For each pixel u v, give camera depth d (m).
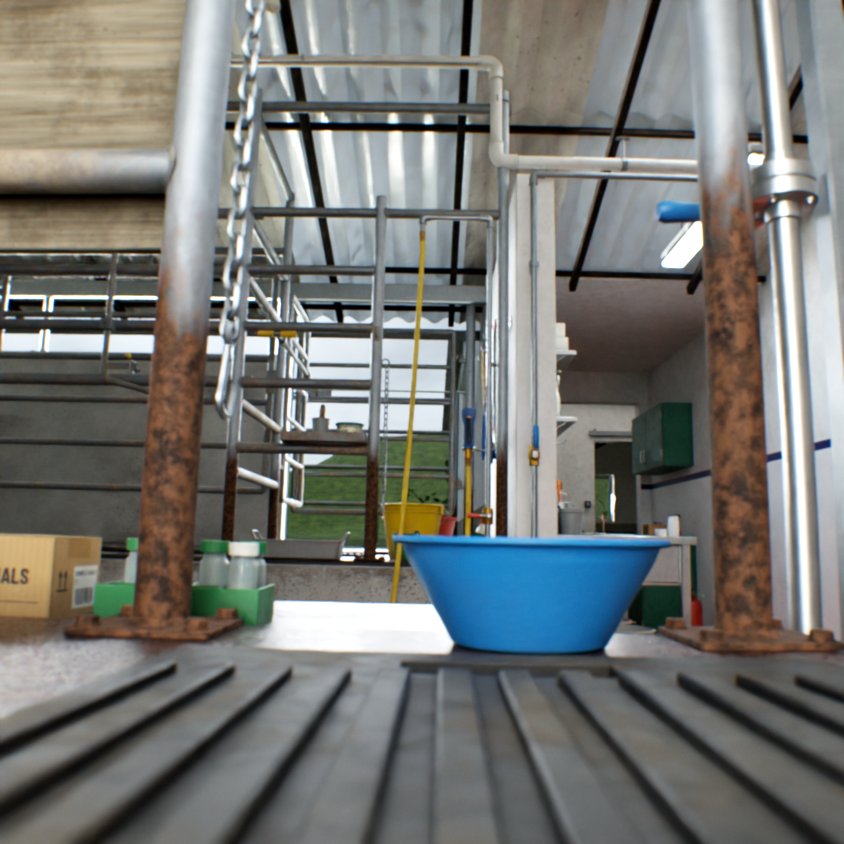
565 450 9.255
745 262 0.651
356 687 0.347
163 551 0.616
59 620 0.660
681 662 0.436
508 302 2.966
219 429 4.463
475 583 0.528
